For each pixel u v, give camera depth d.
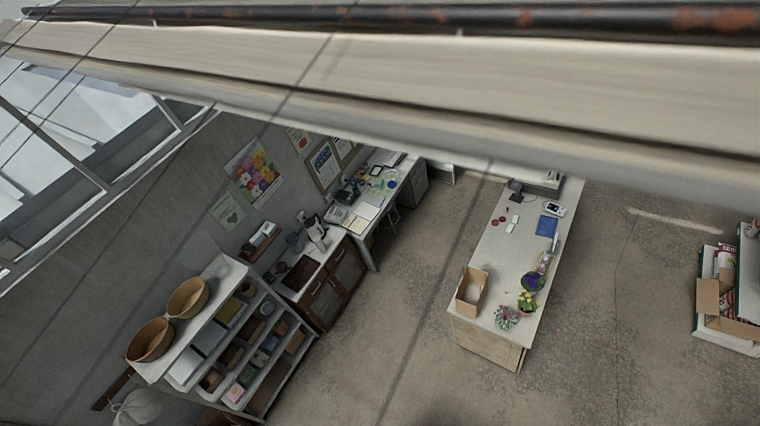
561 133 0.398
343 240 3.335
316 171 3.398
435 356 3.240
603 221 3.724
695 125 0.309
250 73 0.593
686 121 0.313
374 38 0.519
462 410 2.920
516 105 0.379
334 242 3.288
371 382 3.222
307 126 0.688
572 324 3.150
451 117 0.464
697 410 2.584
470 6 0.490
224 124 2.445
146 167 2.126
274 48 0.607
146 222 2.182
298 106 0.507
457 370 3.123
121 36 0.877
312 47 0.569
